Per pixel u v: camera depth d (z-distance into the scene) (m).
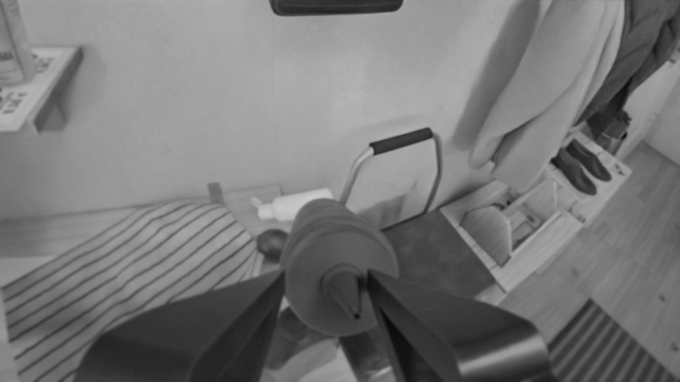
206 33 0.369
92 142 0.307
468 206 0.948
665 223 1.335
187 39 0.356
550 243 0.829
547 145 0.594
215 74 0.395
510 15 0.724
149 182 0.377
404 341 0.065
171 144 0.384
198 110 0.396
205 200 0.438
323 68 0.497
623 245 1.210
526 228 0.875
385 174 0.707
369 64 0.547
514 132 0.694
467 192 1.028
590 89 0.626
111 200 0.342
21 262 0.202
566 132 0.643
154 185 0.384
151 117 0.354
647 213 1.412
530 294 0.973
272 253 0.354
